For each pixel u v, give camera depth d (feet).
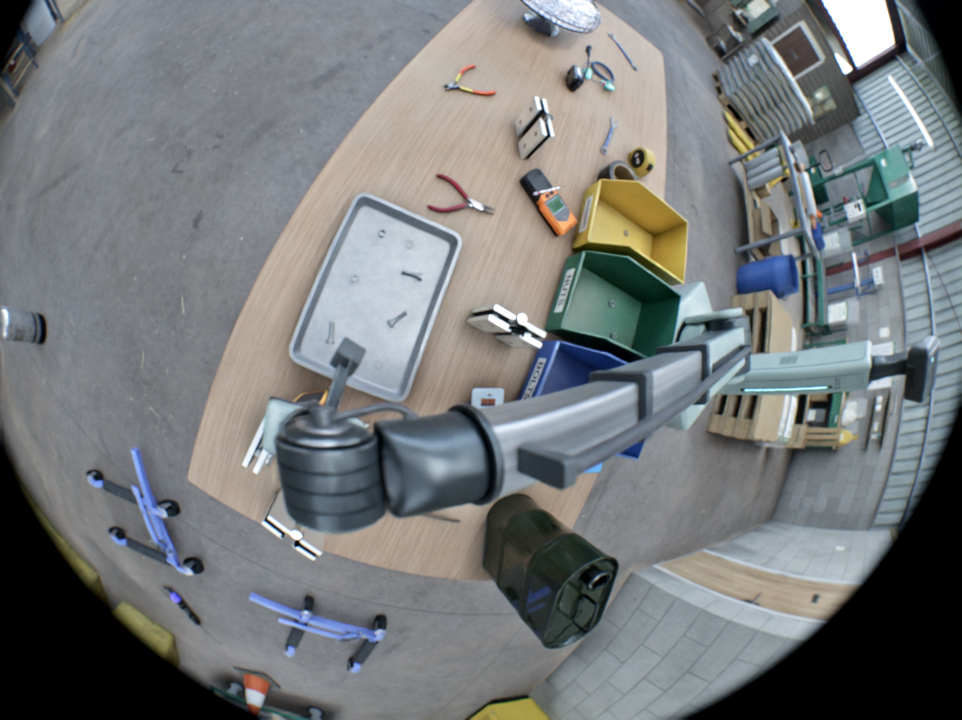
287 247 1.582
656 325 2.026
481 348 1.816
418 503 0.504
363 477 0.470
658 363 1.126
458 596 3.360
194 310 3.357
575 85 2.529
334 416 0.554
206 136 3.873
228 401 1.265
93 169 2.772
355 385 1.456
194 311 3.354
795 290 6.033
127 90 3.218
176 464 2.574
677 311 1.893
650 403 0.915
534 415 0.714
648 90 3.181
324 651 2.000
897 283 5.282
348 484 0.443
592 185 2.262
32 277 1.628
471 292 1.875
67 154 2.384
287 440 0.458
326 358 1.522
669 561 4.760
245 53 4.367
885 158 5.412
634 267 1.872
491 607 3.413
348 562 3.083
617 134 2.689
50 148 2.048
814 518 4.485
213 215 3.735
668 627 2.301
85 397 1.986
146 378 2.755
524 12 2.778
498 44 2.483
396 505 0.504
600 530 4.485
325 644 2.114
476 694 2.126
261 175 4.126
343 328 1.590
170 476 2.444
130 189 3.156
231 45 4.282
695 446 5.742
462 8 6.393
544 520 1.291
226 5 4.364
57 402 1.491
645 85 3.190
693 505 5.388
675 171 7.496
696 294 2.499
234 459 1.179
